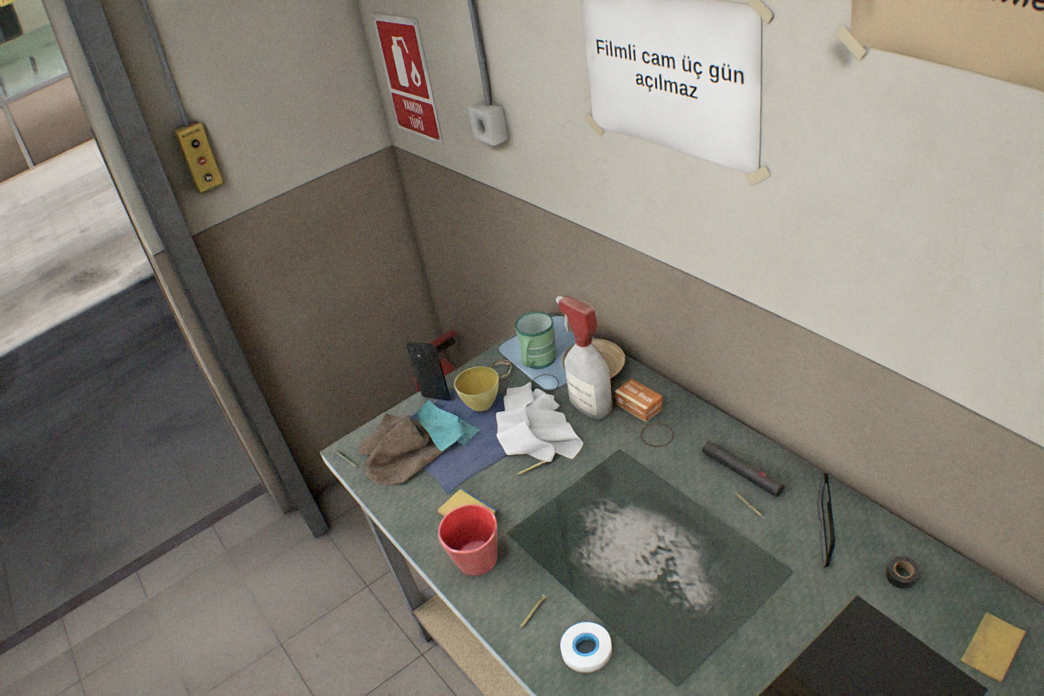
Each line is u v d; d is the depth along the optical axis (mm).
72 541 2560
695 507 1349
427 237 2344
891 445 1201
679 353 1578
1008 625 1031
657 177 1359
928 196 928
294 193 2078
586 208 1589
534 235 1817
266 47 1836
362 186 2214
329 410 2493
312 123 2020
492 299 2186
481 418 1629
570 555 1306
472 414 1643
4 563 2501
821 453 1360
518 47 1489
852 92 945
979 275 918
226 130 1867
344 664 2044
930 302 1007
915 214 959
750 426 1500
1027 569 1057
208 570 2385
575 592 1242
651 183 1381
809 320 1226
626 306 1652
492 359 1791
